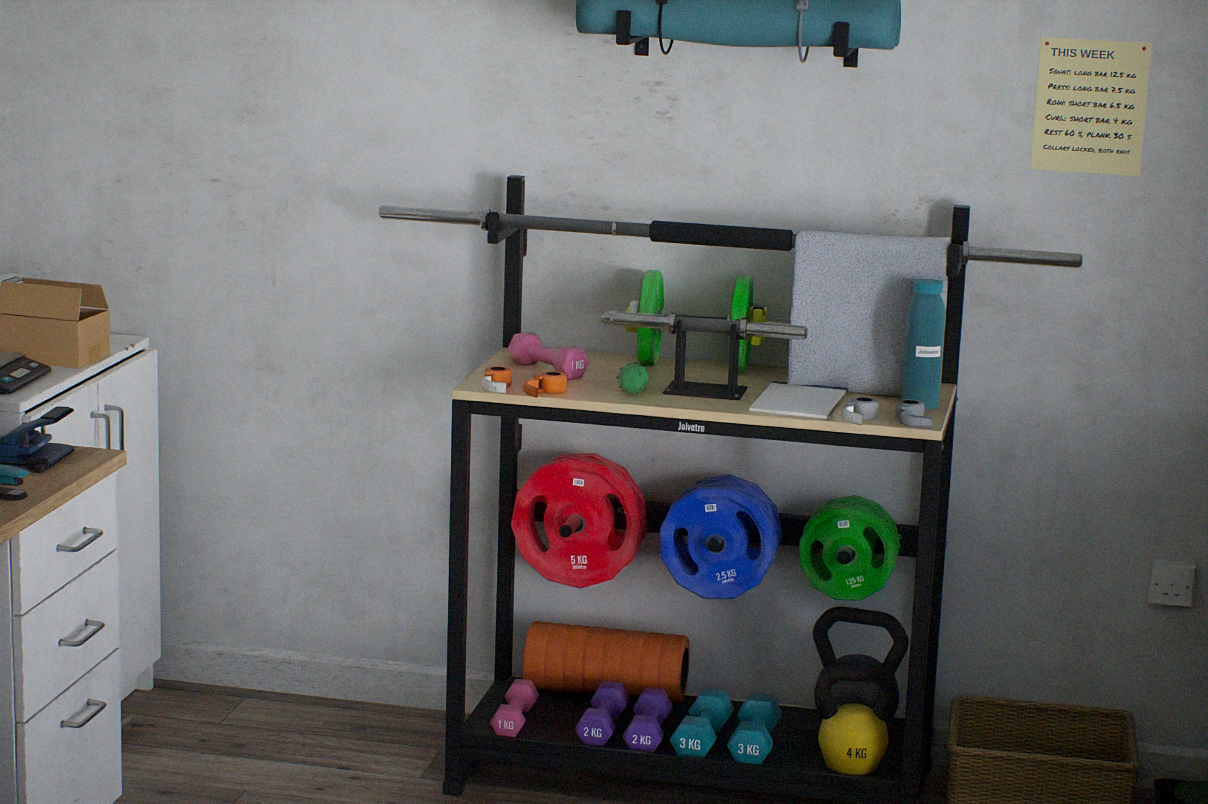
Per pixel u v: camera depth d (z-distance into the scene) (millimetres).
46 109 5057
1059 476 4795
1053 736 4877
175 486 5201
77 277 5133
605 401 4478
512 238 4839
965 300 4751
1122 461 4762
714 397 4529
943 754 4967
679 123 4786
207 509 5198
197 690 5241
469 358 4993
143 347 5029
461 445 4554
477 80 4850
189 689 5246
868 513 4691
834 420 4399
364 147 4933
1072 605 4852
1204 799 4741
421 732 5051
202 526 5210
